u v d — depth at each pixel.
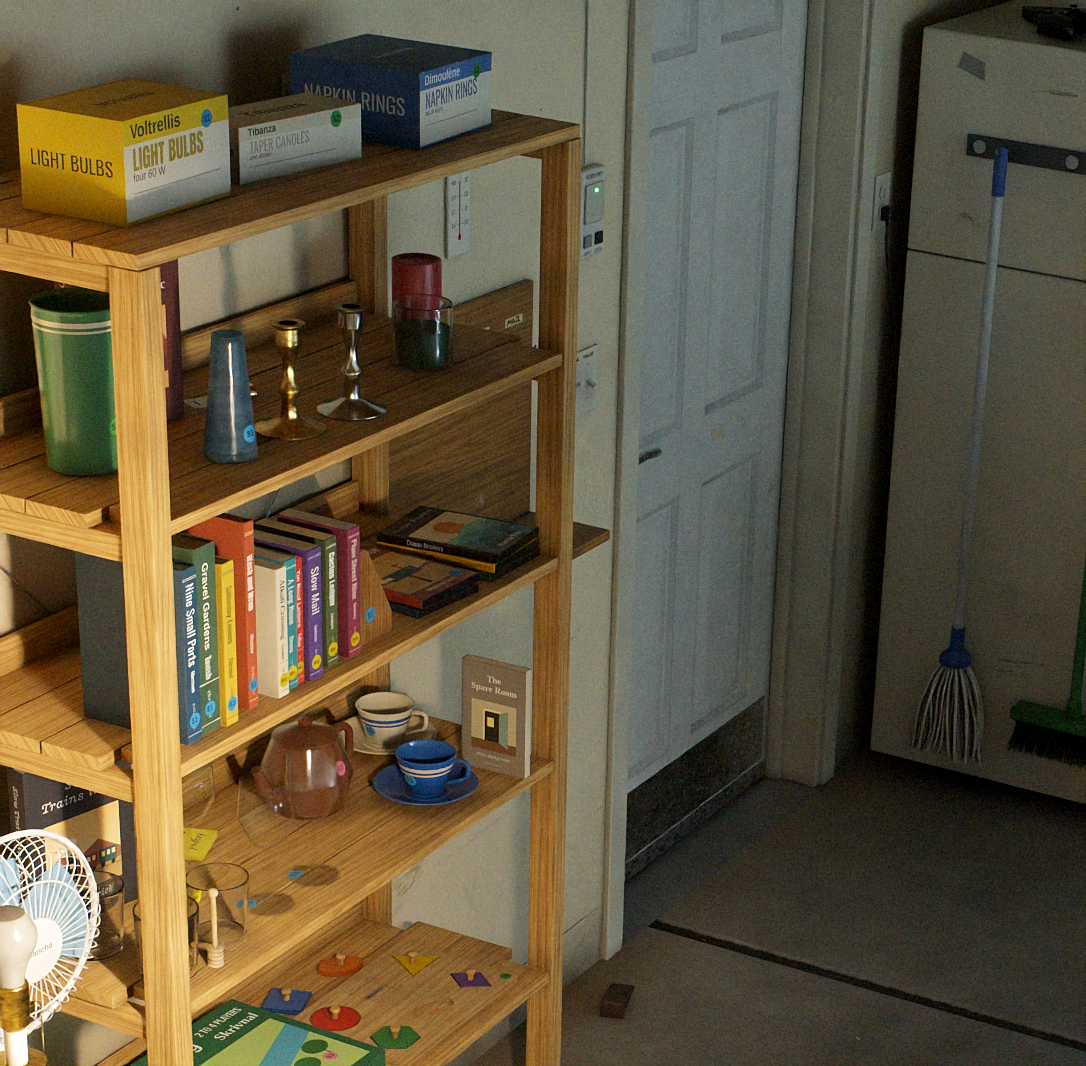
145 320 2.949
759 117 5.244
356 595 3.508
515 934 4.861
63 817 3.419
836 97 5.367
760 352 5.493
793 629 5.848
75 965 3.400
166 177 3.062
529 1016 4.257
